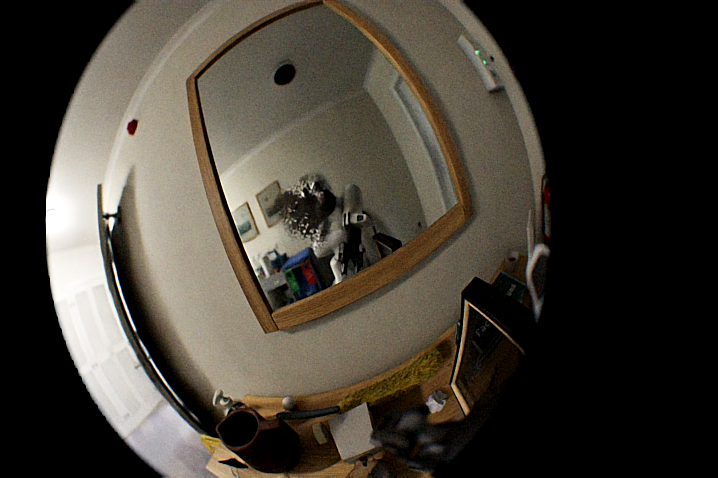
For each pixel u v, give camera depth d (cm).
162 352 56.1
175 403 35.3
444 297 25.5
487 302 6.5
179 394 66.3
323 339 32.4
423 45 18.5
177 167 37.0
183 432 45.7
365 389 25.1
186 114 35.3
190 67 34.2
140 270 49.3
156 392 83.7
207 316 39.2
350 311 30.6
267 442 12.7
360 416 15.7
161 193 39.7
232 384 41.8
